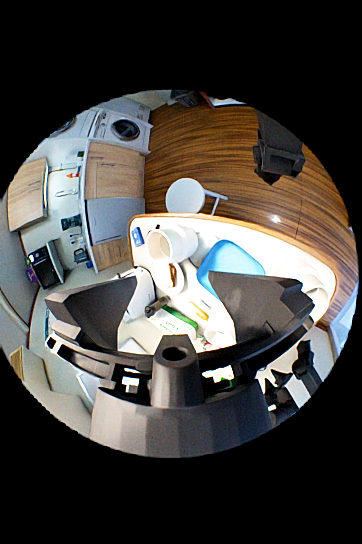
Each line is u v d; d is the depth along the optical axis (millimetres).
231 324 248
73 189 664
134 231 464
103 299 55
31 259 409
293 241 123
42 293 618
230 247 247
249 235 203
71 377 182
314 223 220
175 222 327
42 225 546
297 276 107
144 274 507
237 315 61
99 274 1084
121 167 729
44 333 299
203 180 710
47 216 562
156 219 372
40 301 516
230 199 666
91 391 169
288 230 440
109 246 1139
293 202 302
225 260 272
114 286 67
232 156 413
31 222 335
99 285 53
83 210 677
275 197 400
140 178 1051
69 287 812
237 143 290
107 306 58
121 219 1085
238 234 221
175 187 520
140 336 525
